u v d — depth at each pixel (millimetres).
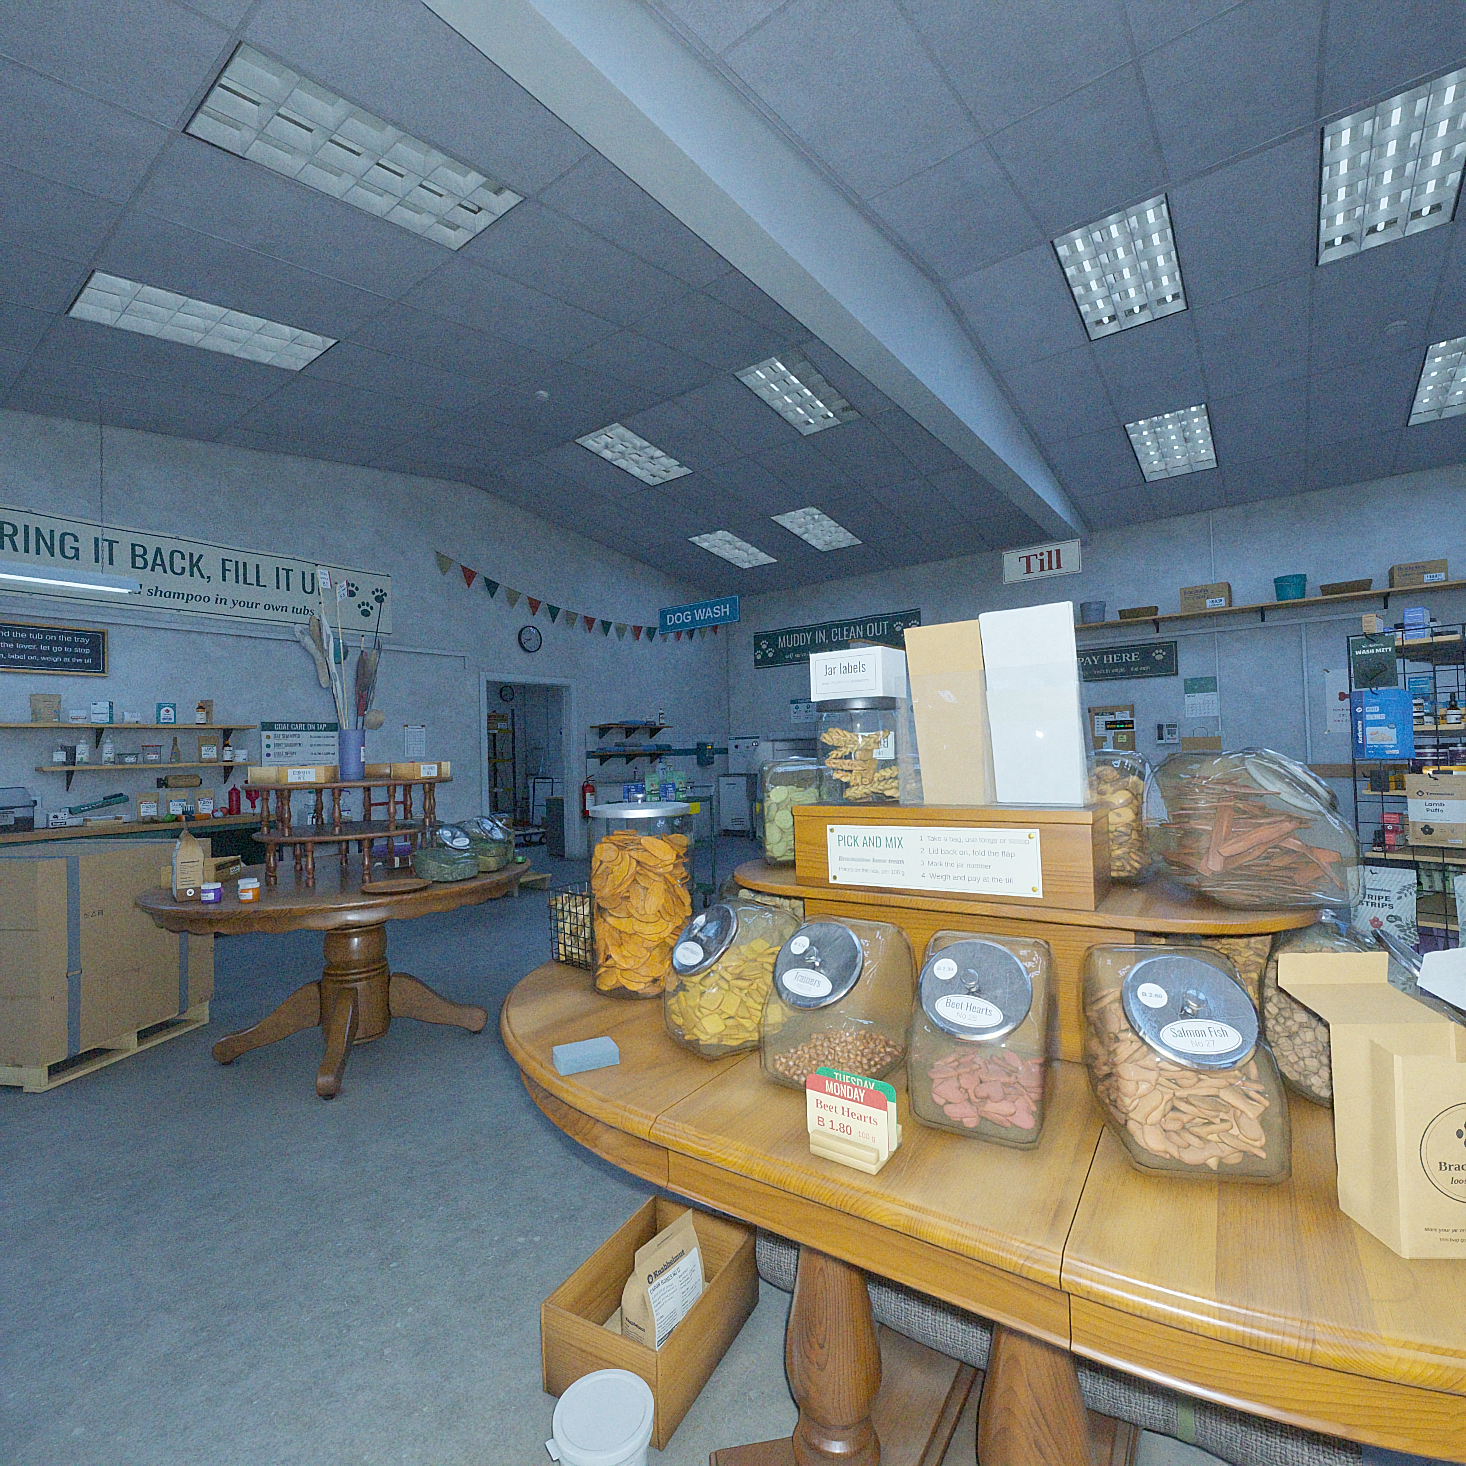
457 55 2622
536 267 3973
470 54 2624
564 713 8759
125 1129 2532
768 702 10760
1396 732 2548
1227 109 3331
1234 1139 797
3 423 4916
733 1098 1024
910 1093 1023
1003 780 1166
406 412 5726
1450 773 2621
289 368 4814
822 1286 1110
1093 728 8105
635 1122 984
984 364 5364
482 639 7797
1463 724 2609
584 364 5222
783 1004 1218
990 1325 1253
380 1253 1856
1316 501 6957
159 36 2429
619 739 9326
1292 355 5115
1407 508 6571
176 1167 2282
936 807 1165
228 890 2846
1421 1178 673
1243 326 4858
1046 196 3836
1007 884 1088
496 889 3048
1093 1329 702
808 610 10348
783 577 10119
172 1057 3148
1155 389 5570
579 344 4911
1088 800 1236
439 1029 3385
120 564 5368
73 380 4657
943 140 3332
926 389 4490
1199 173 3765
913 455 6712
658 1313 1405
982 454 5523
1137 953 1083
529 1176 2178
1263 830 1012
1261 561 7213
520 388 5514
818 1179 837
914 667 1247
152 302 3929
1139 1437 1279
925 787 1283
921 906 1151
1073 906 1039
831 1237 857
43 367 4457
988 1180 814
